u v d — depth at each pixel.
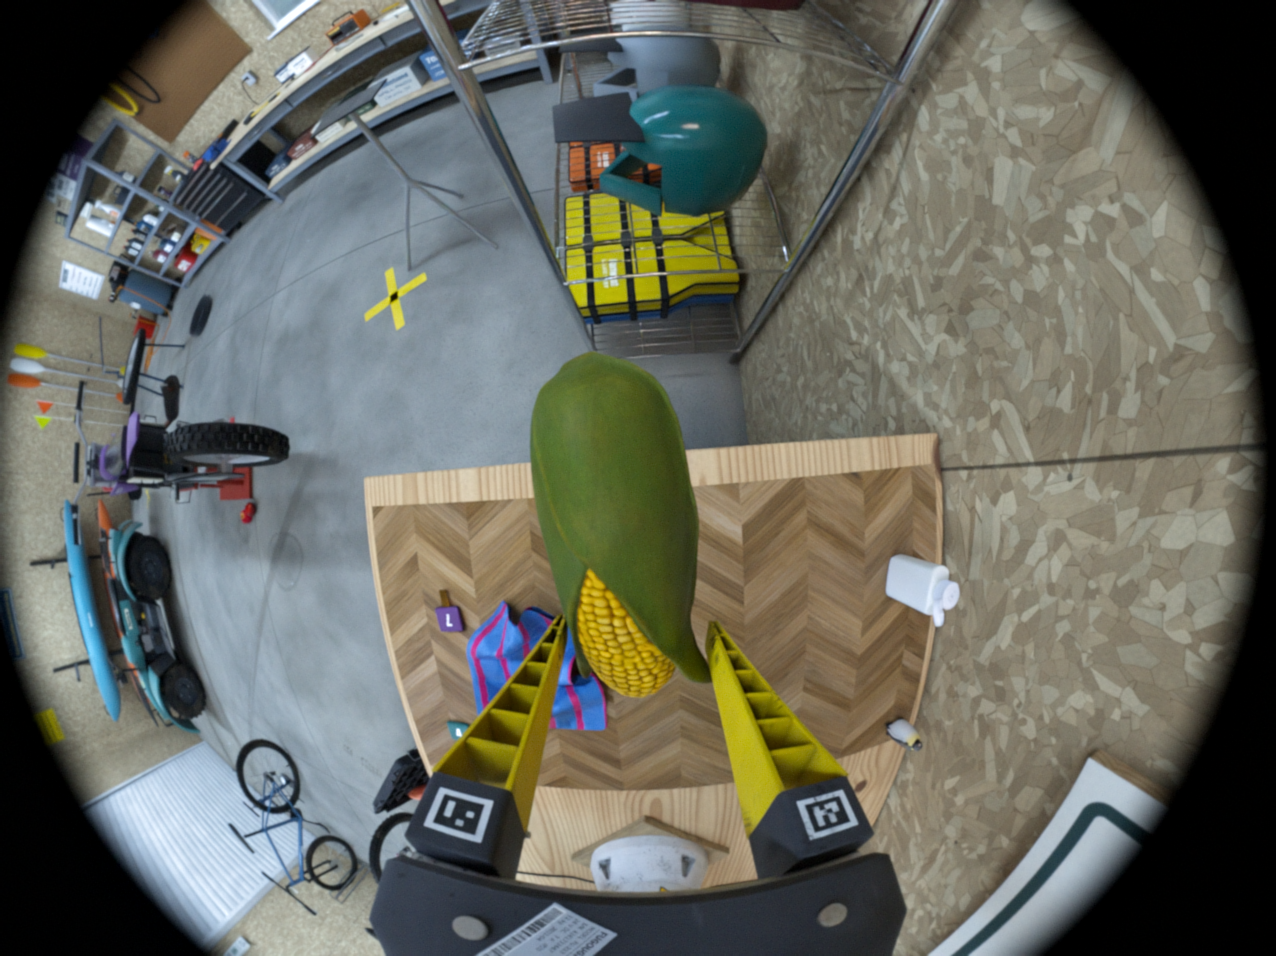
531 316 1.309
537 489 0.134
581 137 0.445
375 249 1.385
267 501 1.383
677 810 0.324
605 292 1.003
